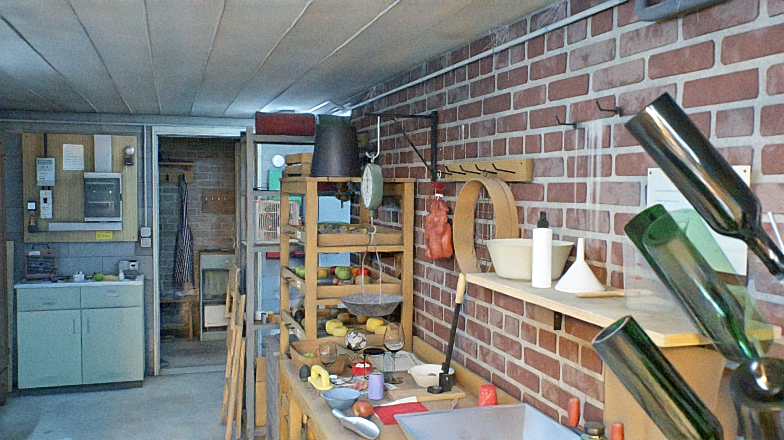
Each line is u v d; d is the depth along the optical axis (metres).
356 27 2.435
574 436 1.852
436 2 2.077
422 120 3.133
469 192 2.453
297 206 4.445
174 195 7.215
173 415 4.869
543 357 2.129
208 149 7.289
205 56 3.029
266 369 4.305
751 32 1.359
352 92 4.161
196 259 7.314
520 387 2.280
